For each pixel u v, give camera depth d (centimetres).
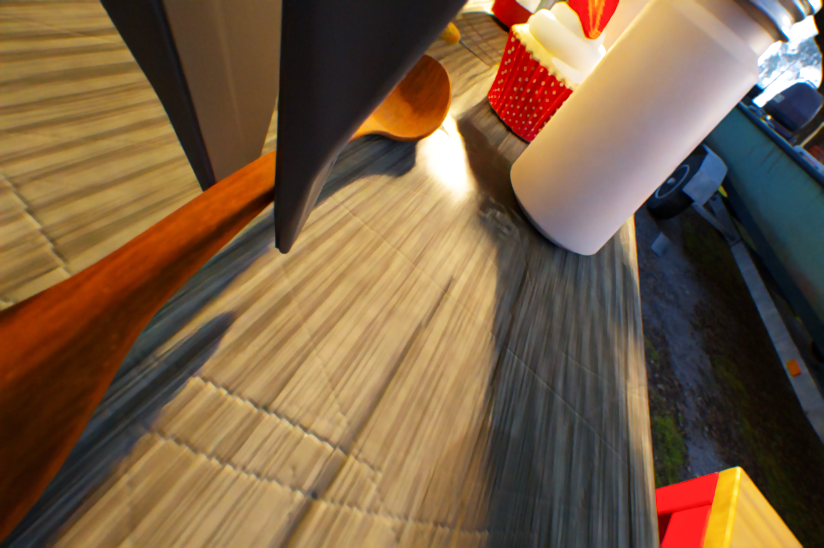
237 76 6.5
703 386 208.8
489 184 17.0
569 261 16.6
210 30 5.4
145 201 8.4
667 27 11.7
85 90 9.3
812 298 188.9
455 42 25.8
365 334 9.2
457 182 15.7
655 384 186.1
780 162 254.3
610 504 9.9
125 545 5.3
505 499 8.5
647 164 13.3
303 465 6.9
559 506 9.1
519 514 8.5
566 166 14.5
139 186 8.5
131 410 6.2
